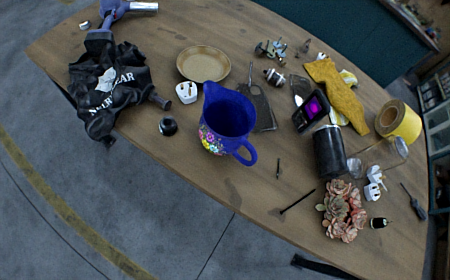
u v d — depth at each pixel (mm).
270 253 1072
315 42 690
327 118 527
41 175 907
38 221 806
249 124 360
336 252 378
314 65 598
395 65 1533
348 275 646
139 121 396
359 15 1395
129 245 918
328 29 1692
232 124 416
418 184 538
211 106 364
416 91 2572
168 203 1061
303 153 459
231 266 998
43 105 1069
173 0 606
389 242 418
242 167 409
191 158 392
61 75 391
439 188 1480
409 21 1077
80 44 441
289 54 605
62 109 1100
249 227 1110
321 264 848
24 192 834
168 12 568
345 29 1583
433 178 1596
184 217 1052
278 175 421
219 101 356
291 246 1114
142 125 394
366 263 381
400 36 1290
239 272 993
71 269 771
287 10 1758
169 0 602
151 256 925
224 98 343
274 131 463
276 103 500
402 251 416
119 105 382
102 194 982
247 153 424
